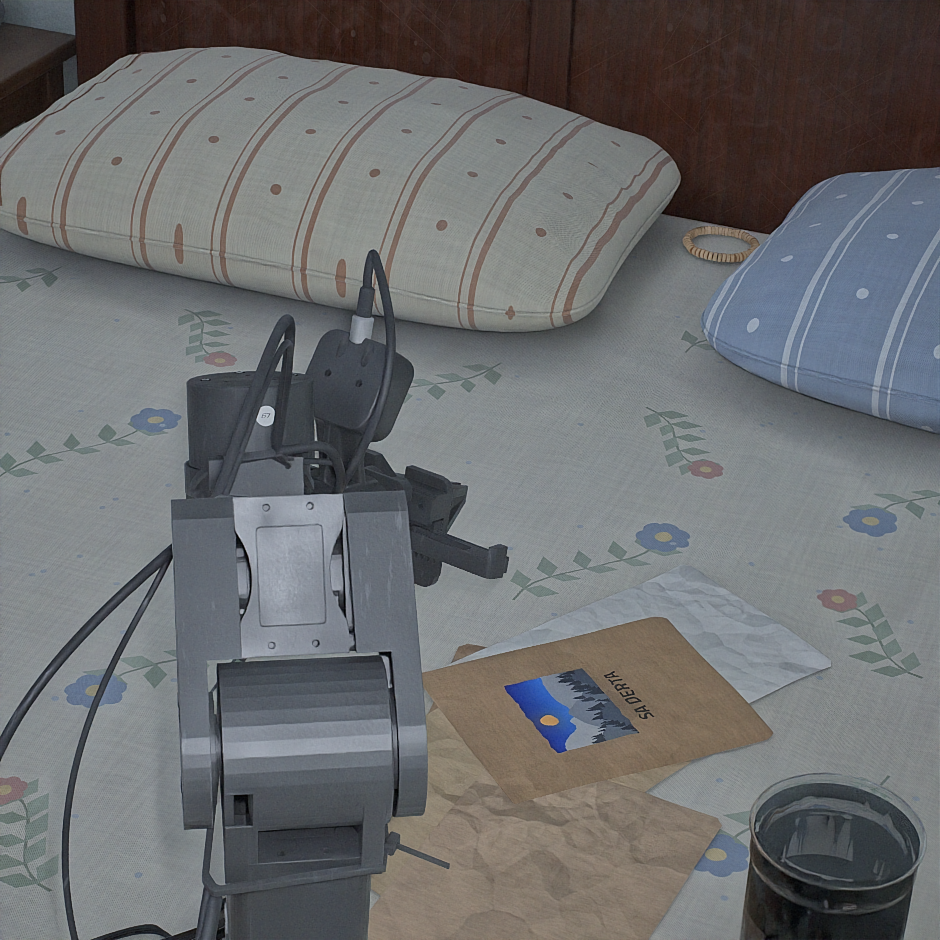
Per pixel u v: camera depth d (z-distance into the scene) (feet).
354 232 6.104
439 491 3.840
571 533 5.363
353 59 7.479
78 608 5.050
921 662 4.945
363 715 2.521
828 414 5.938
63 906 4.154
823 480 5.631
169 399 5.868
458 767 4.537
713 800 4.484
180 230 6.223
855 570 5.270
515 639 4.946
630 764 4.558
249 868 2.592
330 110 6.474
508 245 6.056
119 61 7.186
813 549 5.340
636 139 6.853
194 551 2.580
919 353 5.629
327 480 3.740
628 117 7.205
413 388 5.972
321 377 3.727
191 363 6.034
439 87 6.767
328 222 6.121
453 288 6.002
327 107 6.492
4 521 5.367
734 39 6.949
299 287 6.184
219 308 6.347
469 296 5.995
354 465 3.599
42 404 5.844
